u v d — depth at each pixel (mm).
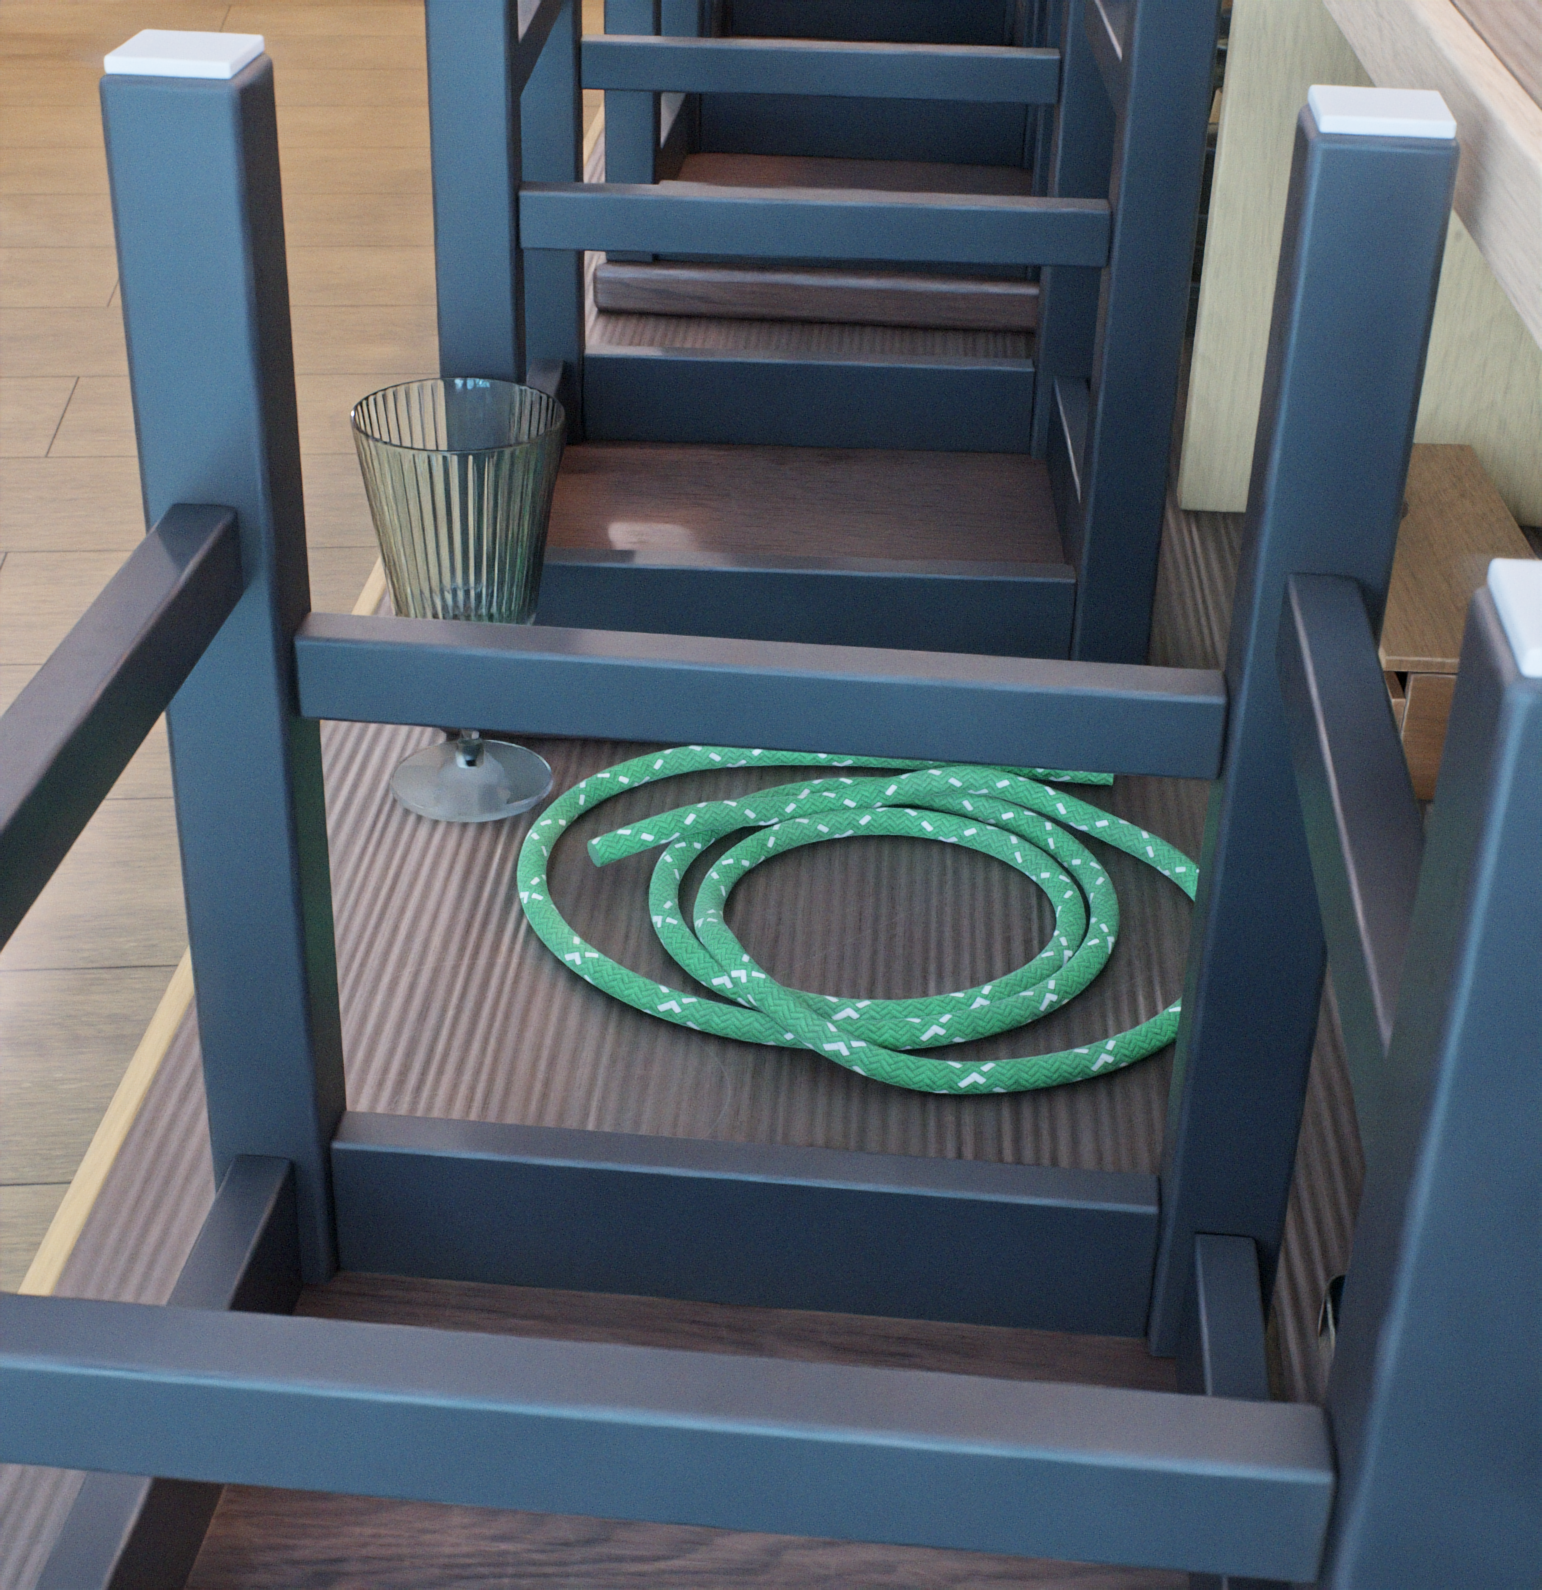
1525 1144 356
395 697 667
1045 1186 734
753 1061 932
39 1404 422
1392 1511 393
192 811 682
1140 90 999
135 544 3117
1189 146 1010
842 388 1366
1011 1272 743
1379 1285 381
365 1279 767
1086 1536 413
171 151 591
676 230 1041
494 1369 419
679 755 1117
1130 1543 413
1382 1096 389
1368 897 481
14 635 2884
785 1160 742
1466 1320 373
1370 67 729
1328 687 559
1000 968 991
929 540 1276
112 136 591
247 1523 679
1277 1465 404
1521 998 345
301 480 663
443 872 1045
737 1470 414
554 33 1268
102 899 2388
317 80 5220
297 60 5370
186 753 673
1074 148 1289
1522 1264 367
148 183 596
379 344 3790
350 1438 419
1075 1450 406
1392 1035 385
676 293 1670
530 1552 672
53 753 519
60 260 4113
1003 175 1882
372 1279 767
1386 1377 380
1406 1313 374
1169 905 1036
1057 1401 415
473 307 1052
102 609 580
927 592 1120
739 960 947
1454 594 1145
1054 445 1325
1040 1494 410
